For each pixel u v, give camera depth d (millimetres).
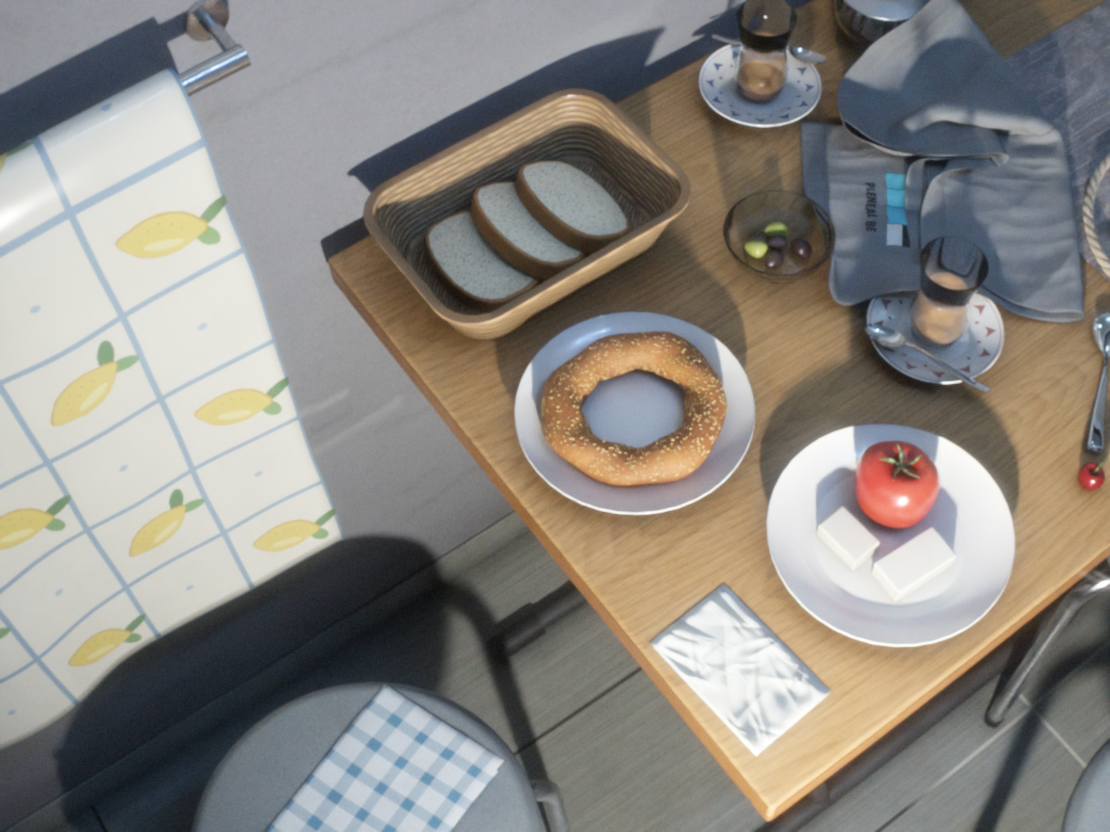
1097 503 1092
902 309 1188
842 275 1215
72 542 1215
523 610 1864
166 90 951
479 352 1184
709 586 1064
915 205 1254
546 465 1105
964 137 1284
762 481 1111
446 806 1258
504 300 1186
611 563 1076
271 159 1154
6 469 1094
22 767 1569
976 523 1073
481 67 1232
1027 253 1224
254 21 1040
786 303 1204
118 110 940
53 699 1330
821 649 1033
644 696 1795
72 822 1713
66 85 972
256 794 1271
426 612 1866
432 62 1190
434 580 1858
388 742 1291
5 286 953
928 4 1302
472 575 1894
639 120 1324
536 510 1102
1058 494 1098
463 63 1214
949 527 1077
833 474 1101
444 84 1218
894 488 1040
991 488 1083
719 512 1097
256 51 1062
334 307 1343
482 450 1133
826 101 1333
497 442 1136
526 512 1107
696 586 1064
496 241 1198
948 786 1717
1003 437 1128
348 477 1568
